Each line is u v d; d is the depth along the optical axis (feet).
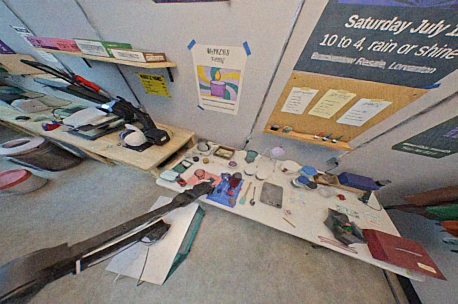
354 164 3.277
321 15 1.521
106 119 3.750
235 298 3.005
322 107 2.351
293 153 3.709
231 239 3.940
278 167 3.818
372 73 1.783
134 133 3.180
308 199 3.032
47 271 0.826
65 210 4.187
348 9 1.426
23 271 0.776
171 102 3.654
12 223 3.786
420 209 2.945
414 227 3.663
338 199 3.102
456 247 2.916
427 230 3.417
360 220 2.732
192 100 3.323
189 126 4.340
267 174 3.556
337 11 1.461
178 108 3.767
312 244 4.021
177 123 4.433
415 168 2.787
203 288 3.087
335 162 3.223
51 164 4.946
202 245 3.758
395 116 2.116
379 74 1.768
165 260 1.953
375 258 2.178
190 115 3.847
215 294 3.027
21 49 3.945
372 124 2.306
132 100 4.203
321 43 1.709
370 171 3.291
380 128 2.349
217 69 2.449
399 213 4.103
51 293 2.834
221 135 4.155
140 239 1.644
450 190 2.322
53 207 4.228
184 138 4.134
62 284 2.949
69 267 1.063
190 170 3.431
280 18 1.651
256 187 3.177
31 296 0.834
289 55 1.926
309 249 3.908
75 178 5.149
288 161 3.650
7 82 6.522
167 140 3.628
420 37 1.420
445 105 1.807
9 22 3.217
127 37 2.526
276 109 2.696
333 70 1.894
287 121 2.849
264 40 1.880
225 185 3.135
